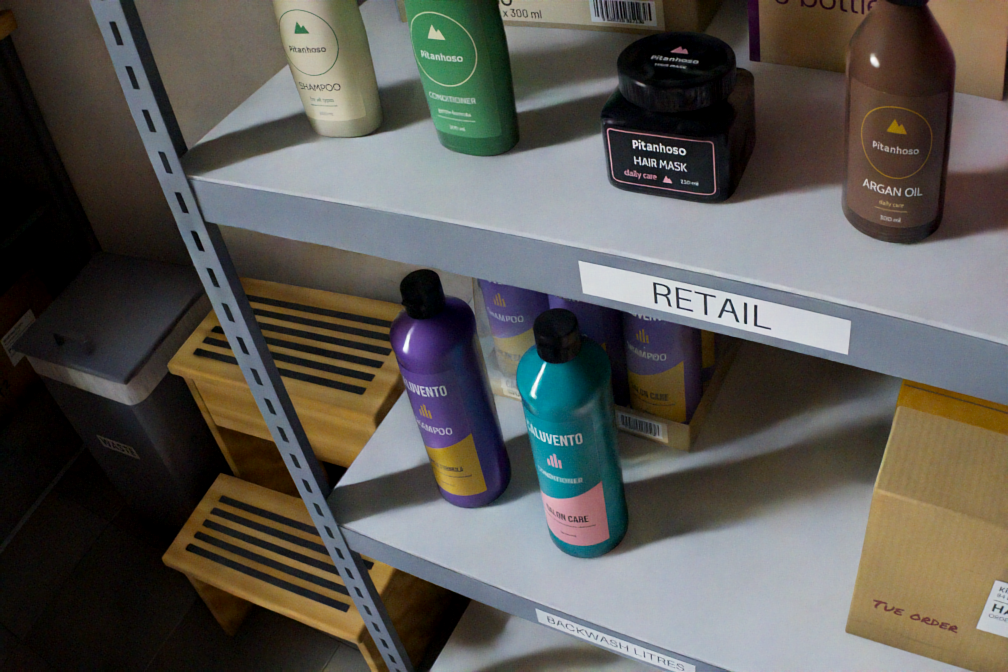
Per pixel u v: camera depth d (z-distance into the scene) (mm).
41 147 1626
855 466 925
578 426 784
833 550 862
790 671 785
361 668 1462
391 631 1212
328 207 643
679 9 702
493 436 933
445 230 600
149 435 1414
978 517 626
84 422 1509
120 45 630
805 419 980
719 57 539
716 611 843
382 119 695
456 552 942
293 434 896
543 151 632
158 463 1476
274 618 1556
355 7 633
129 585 1654
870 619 768
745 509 915
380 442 1066
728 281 513
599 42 736
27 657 1565
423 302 821
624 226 559
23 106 1560
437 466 946
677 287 535
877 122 461
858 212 509
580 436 792
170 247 1665
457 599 1526
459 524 966
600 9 734
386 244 639
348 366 1263
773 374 1032
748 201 556
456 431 898
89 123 1531
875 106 456
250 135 731
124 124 1479
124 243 1746
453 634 1365
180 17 1235
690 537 905
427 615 1448
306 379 1258
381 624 1124
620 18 732
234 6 1171
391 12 857
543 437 803
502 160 633
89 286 1504
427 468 1027
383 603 1288
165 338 1382
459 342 838
